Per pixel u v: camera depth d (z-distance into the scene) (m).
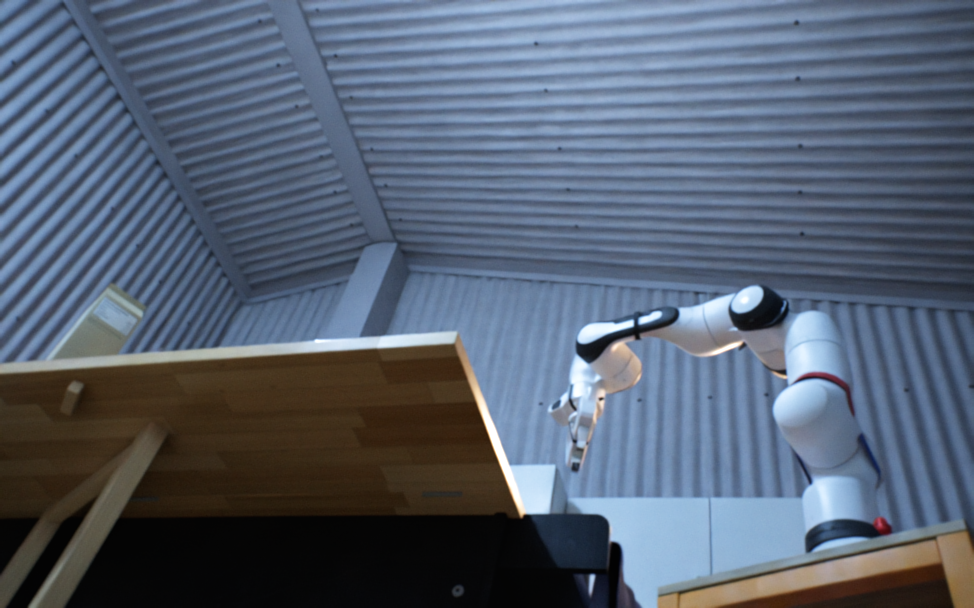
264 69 4.283
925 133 3.323
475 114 4.103
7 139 3.637
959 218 3.500
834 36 3.194
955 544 1.025
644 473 3.496
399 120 4.306
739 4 3.249
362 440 1.164
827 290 3.970
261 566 1.264
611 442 3.660
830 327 1.614
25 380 1.205
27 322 3.663
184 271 4.661
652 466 3.494
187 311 4.668
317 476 1.240
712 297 4.168
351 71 4.213
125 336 1.360
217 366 1.113
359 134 4.479
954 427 3.295
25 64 3.775
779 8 3.208
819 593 1.110
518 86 3.891
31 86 3.793
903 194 3.509
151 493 1.348
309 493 1.273
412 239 4.869
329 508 1.291
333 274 5.097
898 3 3.051
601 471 3.541
